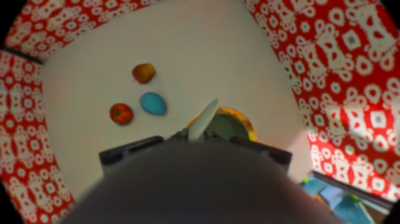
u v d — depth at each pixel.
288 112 0.409
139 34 0.401
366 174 0.187
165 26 0.406
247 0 0.392
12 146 0.191
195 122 0.225
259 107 0.405
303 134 0.407
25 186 0.186
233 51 0.411
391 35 0.076
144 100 0.333
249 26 0.420
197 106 0.396
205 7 0.417
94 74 0.387
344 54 0.190
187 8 0.414
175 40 0.405
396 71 0.093
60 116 0.372
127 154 0.080
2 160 0.137
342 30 0.167
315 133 0.363
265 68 0.413
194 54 0.405
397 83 0.098
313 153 0.392
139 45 0.399
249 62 0.411
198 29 0.410
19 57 0.243
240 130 0.336
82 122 0.376
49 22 0.240
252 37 0.418
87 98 0.381
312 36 0.247
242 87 0.405
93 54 0.390
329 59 0.233
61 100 0.375
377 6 0.071
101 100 0.384
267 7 0.330
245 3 0.413
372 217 0.662
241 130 0.329
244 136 0.312
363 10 0.101
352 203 0.777
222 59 0.408
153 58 0.398
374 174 0.163
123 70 0.392
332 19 0.174
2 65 0.164
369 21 0.103
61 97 0.375
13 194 0.129
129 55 0.396
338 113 0.259
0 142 0.147
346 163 0.254
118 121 0.329
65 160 0.363
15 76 0.232
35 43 0.267
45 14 0.202
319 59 0.261
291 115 0.409
